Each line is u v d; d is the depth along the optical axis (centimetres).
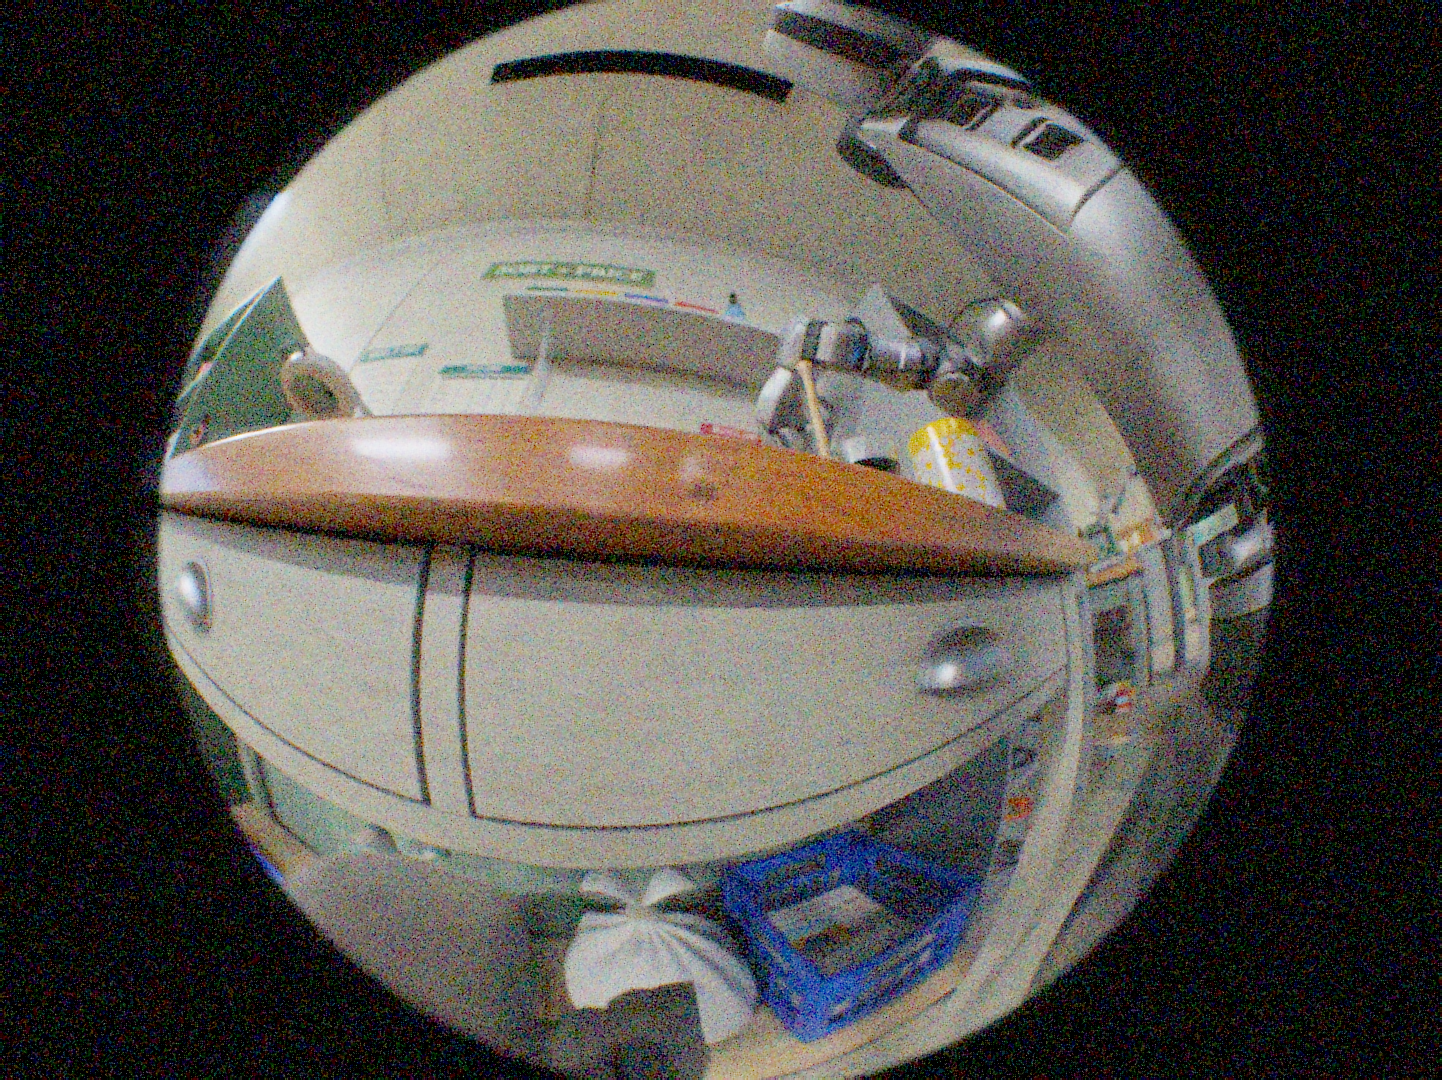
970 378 26.5
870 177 20.3
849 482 13.1
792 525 11.5
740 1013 11.3
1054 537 21.3
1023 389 196.2
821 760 12.4
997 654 14.4
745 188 96.3
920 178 7.8
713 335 77.5
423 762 8.0
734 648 13.0
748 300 116.3
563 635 11.1
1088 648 67.3
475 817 7.8
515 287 84.8
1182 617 68.8
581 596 11.8
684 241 122.2
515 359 76.1
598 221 107.1
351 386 30.9
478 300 78.7
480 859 36.8
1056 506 87.2
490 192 73.6
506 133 45.3
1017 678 18.5
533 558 11.7
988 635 15.5
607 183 88.1
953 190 6.5
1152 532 232.0
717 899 48.0
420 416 8.4
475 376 70.5
